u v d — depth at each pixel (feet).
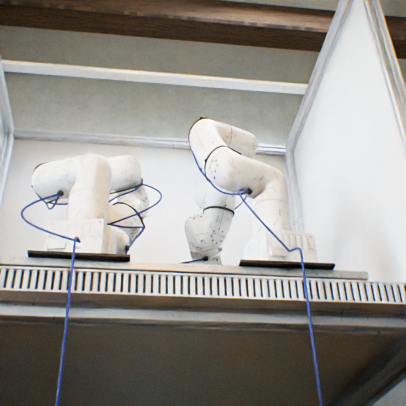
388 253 4.767
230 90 11.662
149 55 10.957
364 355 4.355
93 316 3.313
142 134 10.750
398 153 4.684
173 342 4.060
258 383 4.816
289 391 5.007
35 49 10.777
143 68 11.211
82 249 3.530
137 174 4.740
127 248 4.170
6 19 9.571
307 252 3.757
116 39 10.637
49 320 3.322
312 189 6.834
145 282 3.336
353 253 5.500
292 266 3.651
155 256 6.716
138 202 4.713
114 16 9.575
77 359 4.277
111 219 4.403
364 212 5.295
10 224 6.704
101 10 9.502
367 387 4.550
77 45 10.726
